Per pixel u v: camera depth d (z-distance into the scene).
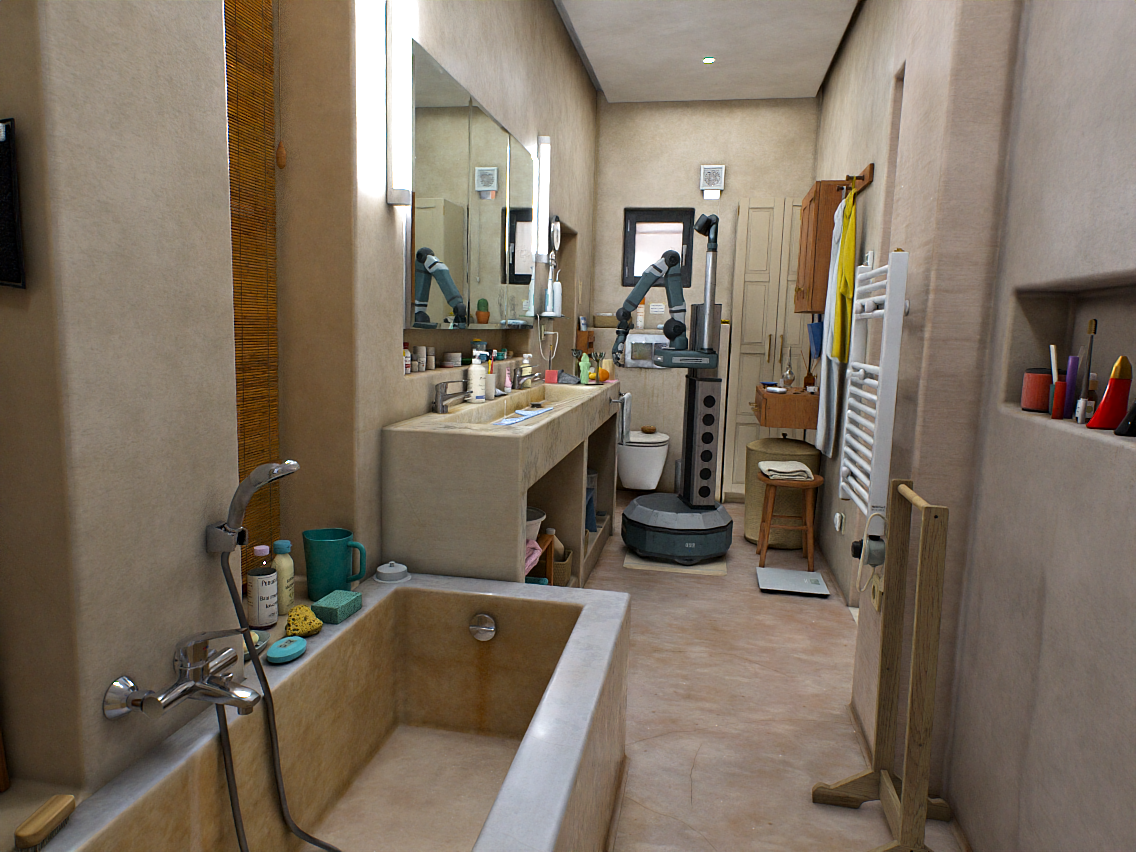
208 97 1.279
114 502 1.122
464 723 2.035
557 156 4.170
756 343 4.954
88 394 1.065
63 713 1.095
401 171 2.038
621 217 5.423
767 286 4.896
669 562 3.773
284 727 1.493
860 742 2.185
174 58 1.196
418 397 2.356
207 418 1.320
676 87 4.904
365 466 2.014
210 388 1.324
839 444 3.688
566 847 1.133
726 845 1.733
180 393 1.249
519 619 1.967
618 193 5.405
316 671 1.607
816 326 4.458
